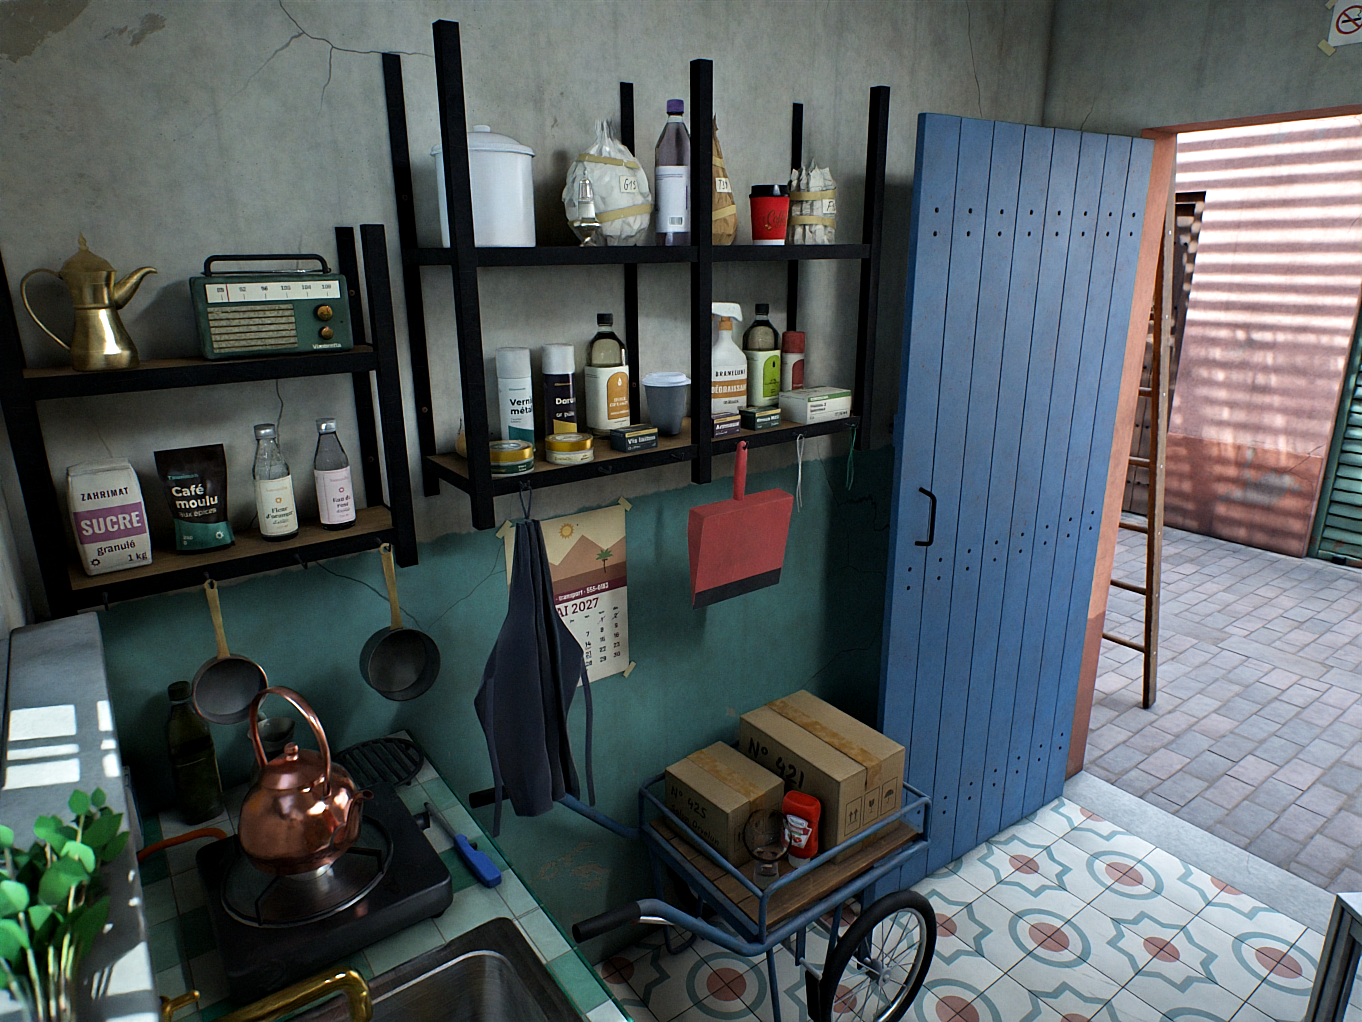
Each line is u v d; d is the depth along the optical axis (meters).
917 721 2.266
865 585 2.511
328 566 1.558
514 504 1.757
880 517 2.481
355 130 1.420
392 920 1.173
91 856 0.561
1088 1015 2.042
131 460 1.337
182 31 1.252
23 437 1.111
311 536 1.413
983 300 2.016
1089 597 2.635
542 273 1.678
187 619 1.437
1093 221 2.191
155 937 1.202
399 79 1.438
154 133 1.260
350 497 1.443
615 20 1.649
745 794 1.886
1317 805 2.795
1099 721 3.300
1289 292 4.797
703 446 1.681
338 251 1.442
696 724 2.222
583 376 1.785
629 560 1.968
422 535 1.653
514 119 1.575
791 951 1.821
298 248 1.409
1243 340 5.024
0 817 0.654
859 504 2.411
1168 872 2.503
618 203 1.516
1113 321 2.352
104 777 0.702
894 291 2.297
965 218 1.914
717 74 1.813
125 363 1.203
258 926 1.133
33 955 0.491
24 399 1.102
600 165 1.511
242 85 1.312
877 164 1.789
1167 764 3.023
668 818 2.017
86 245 1.242
